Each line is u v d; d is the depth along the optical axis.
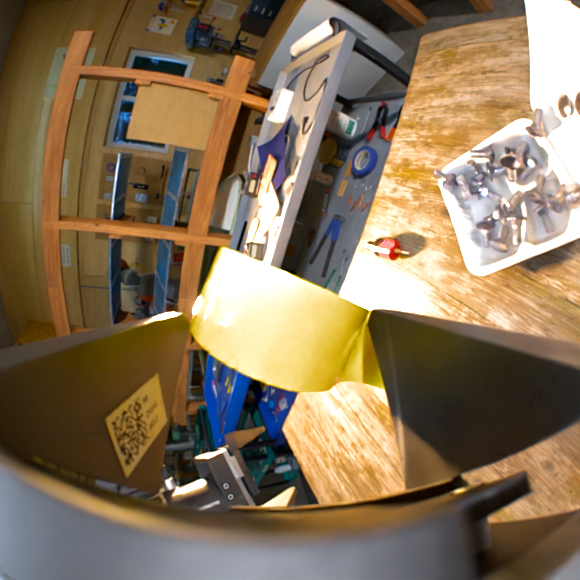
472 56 0.265
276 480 2.332
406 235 0.441
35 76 1.203
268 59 1.267
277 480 2.312
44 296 2.450
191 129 0.843
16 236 1.948
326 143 0.954
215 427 1.259
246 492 0.202
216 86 0.769
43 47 1.055
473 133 0.303
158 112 0.756
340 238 0.978
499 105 0.250
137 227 0.946
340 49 0.435
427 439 0.057
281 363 0.087
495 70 0.236
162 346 0.082
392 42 1.134
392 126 0.734
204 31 1.449
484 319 0.300
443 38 0.306
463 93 0.303
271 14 1.542
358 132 0.896
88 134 1.877
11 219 1.829
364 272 0.538
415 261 0.421
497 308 0.283
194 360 3.048
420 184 0.411
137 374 0.064
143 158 2.270
